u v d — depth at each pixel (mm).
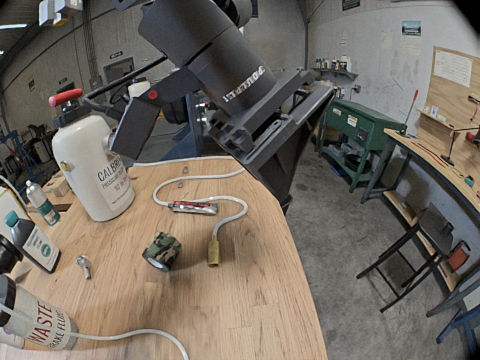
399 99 1142
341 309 807
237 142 113
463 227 509
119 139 98
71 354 112
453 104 469
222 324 194
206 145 2880
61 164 231
